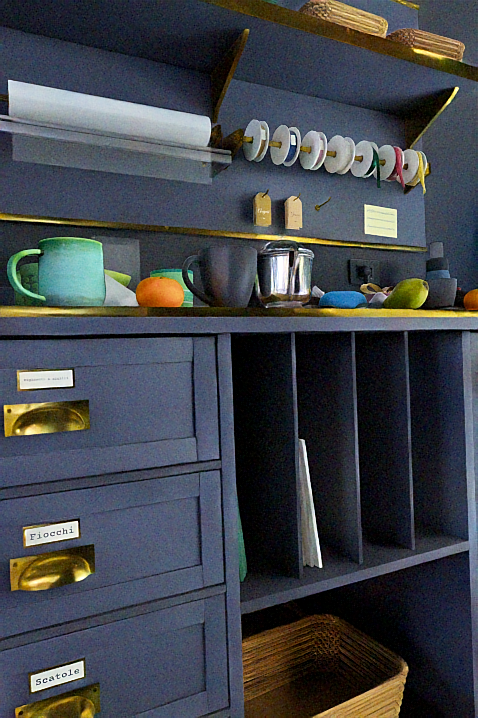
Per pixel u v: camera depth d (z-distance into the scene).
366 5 1.578
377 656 1.067
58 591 0.641
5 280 1.141
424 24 1.708
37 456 0.628
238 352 0.984
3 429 0.615
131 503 0.678
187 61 1.286
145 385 0.692
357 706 0.910
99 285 0.688
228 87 1.368
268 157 1.420
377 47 1.264
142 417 0.690
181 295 0.722
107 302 0.983
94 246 0.684
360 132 1.562
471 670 0.957
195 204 1.323
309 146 1.377
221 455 0.735
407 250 1.643
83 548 0.649
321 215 1.496
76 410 0.647
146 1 1.064
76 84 1.196
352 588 1.272
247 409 0.958
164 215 1.286
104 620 0.659
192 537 0.719
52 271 0.661
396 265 1.643
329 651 1.176
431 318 0.889
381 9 1.604
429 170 1.543
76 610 0.646
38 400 0.633
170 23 1.137
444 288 1.206
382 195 1.598
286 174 1.445
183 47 1.227
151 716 0.687
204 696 0.720
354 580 0.835
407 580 1.100
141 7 1.082
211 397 0.730
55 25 1.130
